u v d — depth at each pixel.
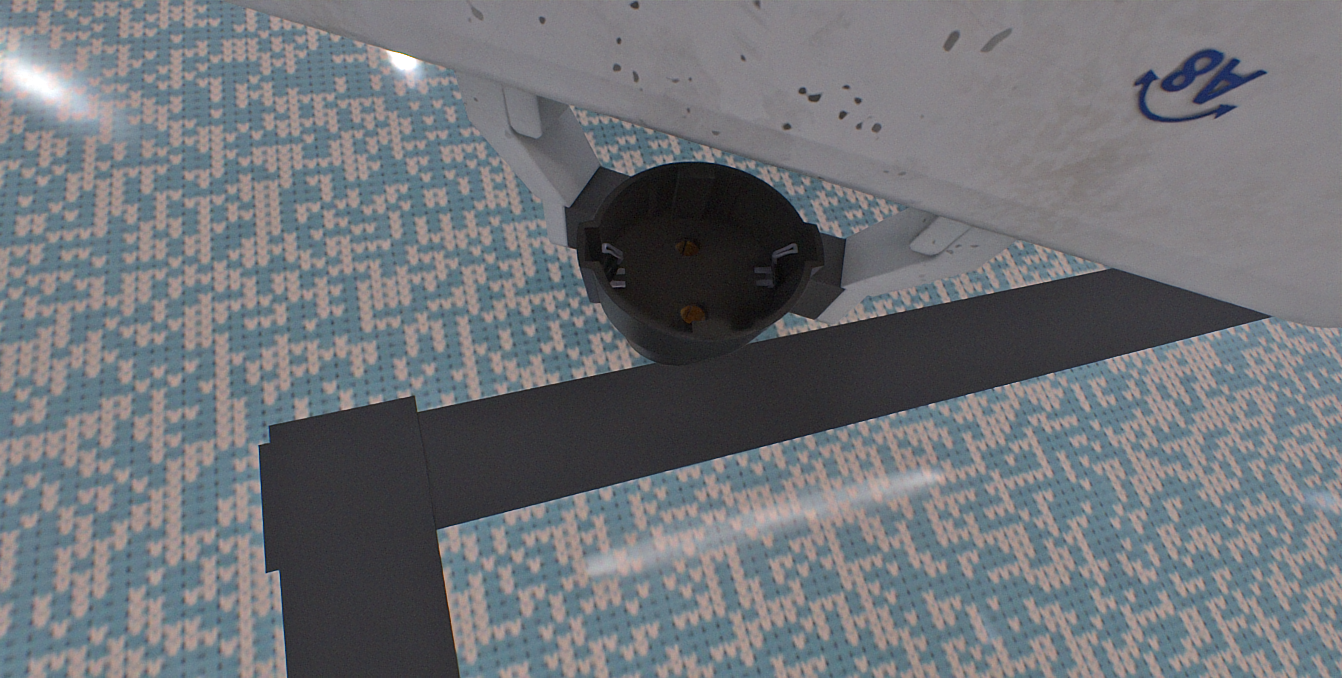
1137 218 0.054
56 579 0.098
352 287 0.124
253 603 0.101
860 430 0.131
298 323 0.120
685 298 0.095
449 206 0.135
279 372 0.116
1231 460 0.143
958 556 0.124
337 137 0.137
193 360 0.114
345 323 0.121
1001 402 0.139
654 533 0.116
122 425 0.108
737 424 0.126
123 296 0.116
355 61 0.146
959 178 0.055
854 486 0.126
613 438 0.121
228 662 0.097
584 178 0.094
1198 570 0.131
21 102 0.128
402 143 0.139
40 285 0.115
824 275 0.093
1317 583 0.135
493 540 0.110
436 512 0.111
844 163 0.057
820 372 0.134
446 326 0.124
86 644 0.095
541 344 0.126
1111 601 0.125
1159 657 0.122
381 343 0.121
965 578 0.122
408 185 0.135
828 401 0.132
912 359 0.139
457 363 0.122
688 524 0.117
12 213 0.119
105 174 0.125
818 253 0.082
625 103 0.058
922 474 0.129
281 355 0.117
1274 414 0.151
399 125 0.141
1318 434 0.150
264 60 0.142
